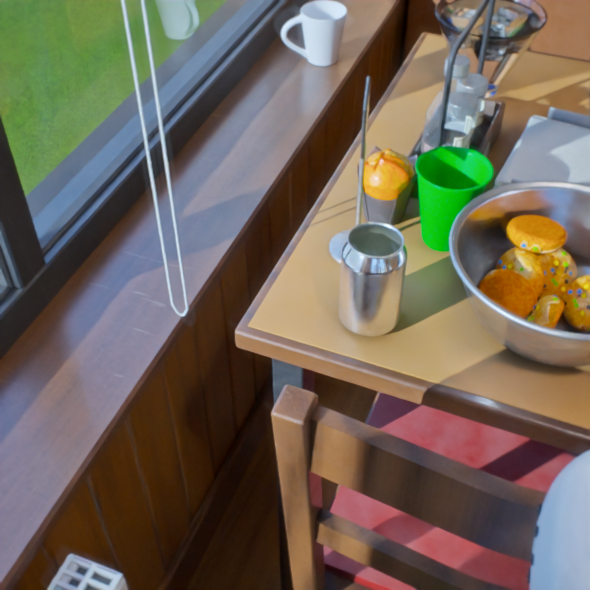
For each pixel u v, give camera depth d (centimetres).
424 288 88.8
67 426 93.2
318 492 74.7
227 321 129.2
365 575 93.9
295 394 63.2
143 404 105.9
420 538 97.2
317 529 78.2
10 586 80.5
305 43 152.4
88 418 94.0
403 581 76.6
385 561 75.7
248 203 123.1
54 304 107.8
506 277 81.3
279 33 163.1
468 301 87.3
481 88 102.4
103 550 105.8
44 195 123.9
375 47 174.6
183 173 129.0
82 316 106.1
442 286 89.0
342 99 160.4
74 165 129.6
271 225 137.9
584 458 24.7
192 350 117.7
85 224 111.7
